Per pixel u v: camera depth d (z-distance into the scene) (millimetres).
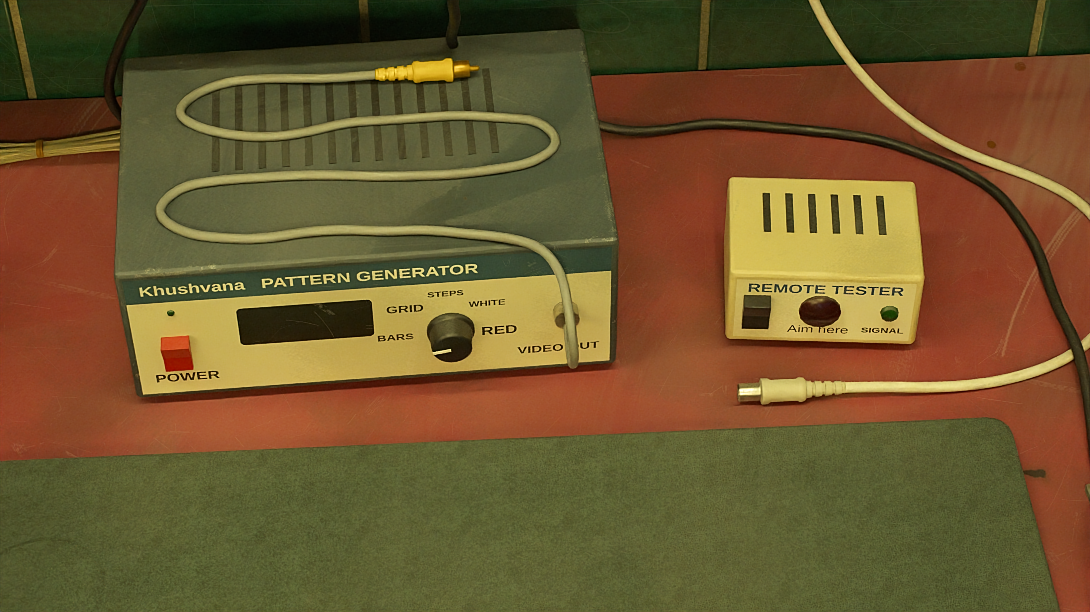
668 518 1150
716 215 1316
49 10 1347
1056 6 1389
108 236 1307
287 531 1144
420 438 1200
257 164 1205
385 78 1244
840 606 1112
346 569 1128
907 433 1189
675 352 1241
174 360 1187
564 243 1163
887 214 1233
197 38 1368
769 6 1377
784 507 1155
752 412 1211
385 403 1217
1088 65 1406
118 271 1150
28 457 1193
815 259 1210
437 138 1218
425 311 1186
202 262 1154
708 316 1260
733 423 1206
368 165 1204
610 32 1383
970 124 1369
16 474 1170
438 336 1182
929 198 1324
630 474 1170
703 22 1385
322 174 1193
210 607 1112
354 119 1222
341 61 1263
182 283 1156
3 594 1117
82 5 1346
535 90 1245
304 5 1356
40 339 1252
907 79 1398
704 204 1322
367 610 1110
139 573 1126
